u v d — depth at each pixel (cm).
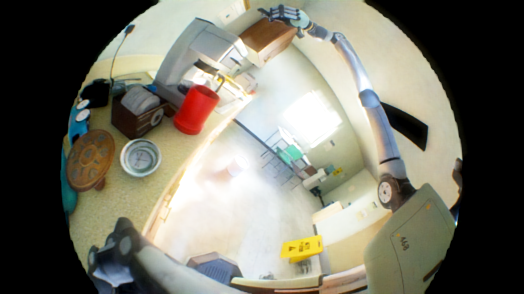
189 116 26.2
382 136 22.8
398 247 9.0
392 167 19.7
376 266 11.3
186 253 70.9
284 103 259.1
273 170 290.6
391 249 10.5
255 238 134.8
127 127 12.2
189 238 81.5
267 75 212.6
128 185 11.7
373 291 7.2
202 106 25.4
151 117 16.9
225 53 20.9
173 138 25.3
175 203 89.9
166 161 20.9
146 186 14.9
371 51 34.0
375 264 11.9
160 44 15.4
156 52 18.4
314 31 16.0
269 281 45.4
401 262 6.0
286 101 255.3
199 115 27.3
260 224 155.9
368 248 16.6
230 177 168.0
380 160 25.0
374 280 9.2
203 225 99.5
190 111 25.2
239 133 273.7
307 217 281.7
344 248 177.6
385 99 78.1
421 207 7.5
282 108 268.2
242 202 157.0
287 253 139.8
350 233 188.1
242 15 28.3
